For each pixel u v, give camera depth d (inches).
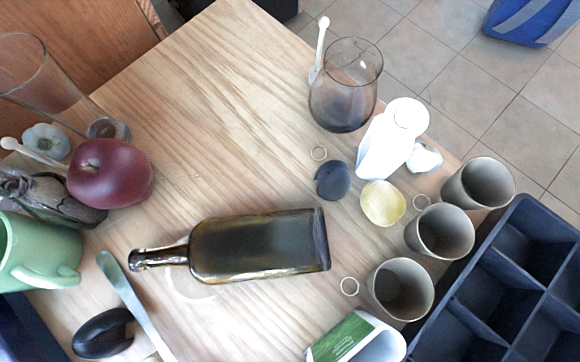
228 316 12.66
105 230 13.81
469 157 44.27
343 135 15.21
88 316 12.69
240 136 15.23
